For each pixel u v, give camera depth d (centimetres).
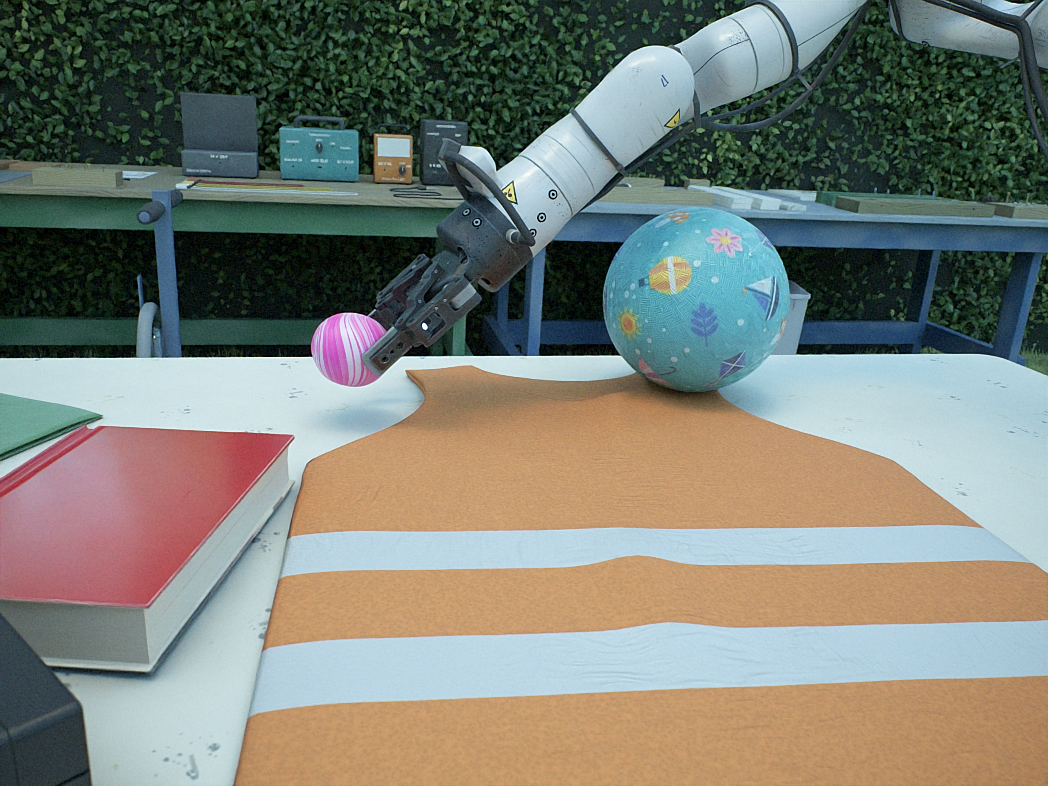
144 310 173.9
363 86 304.7
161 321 179.4
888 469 70.2
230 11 285.3
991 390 96.1
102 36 286.3
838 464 70.5
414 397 82.9
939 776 37.2
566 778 35.9
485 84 311.9
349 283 328.8
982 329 394.6
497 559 52.7
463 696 40.5
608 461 68.4
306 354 334.0
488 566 51.9
